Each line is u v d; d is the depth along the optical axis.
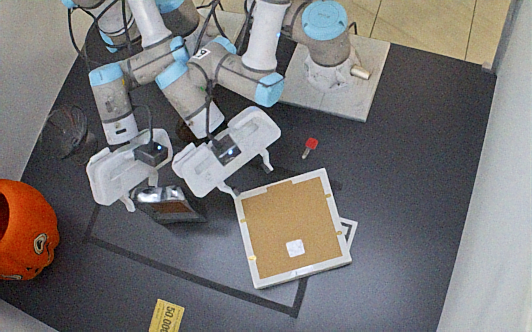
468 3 2.189
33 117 1.173
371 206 1.106
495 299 0.450
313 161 1.144
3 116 1.059
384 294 1.048
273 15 0.842
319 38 1.002
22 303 1.072
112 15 0.968
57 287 1.082
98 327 1.049
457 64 1.203
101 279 1.084
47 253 1.039
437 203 1.101
